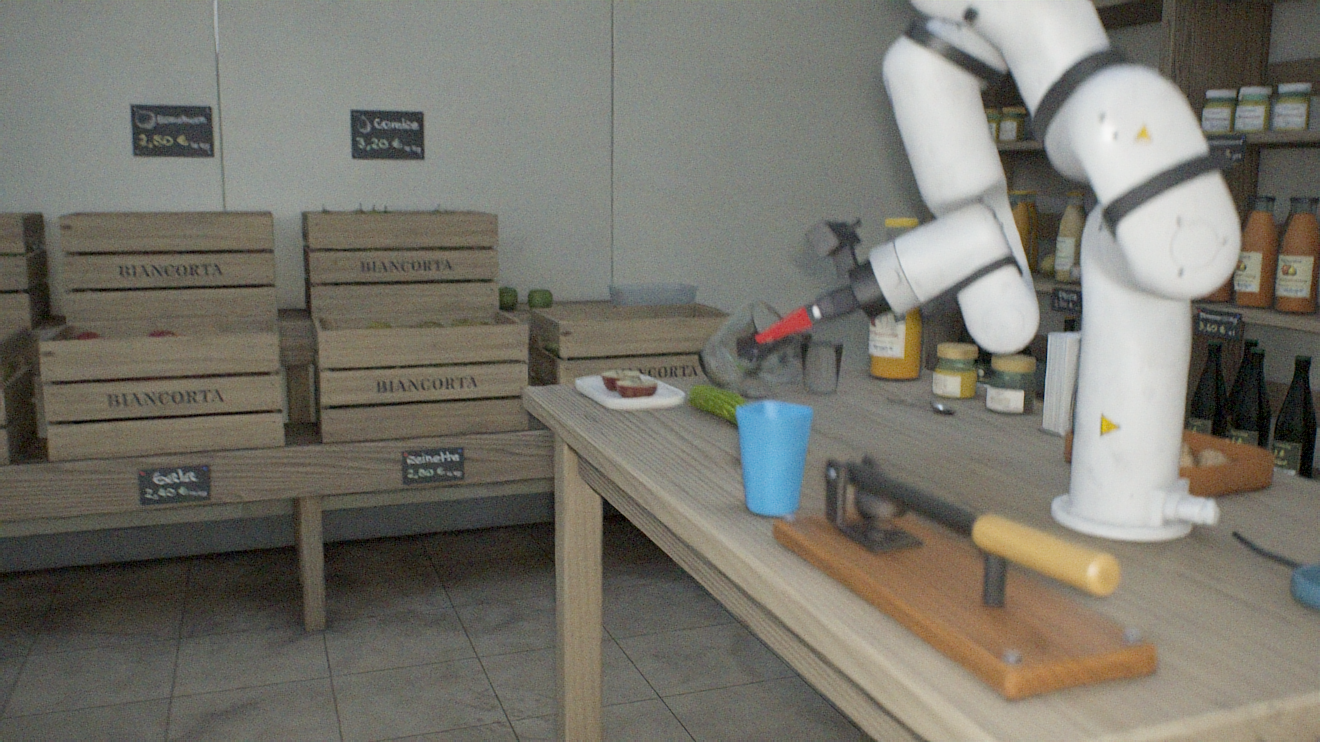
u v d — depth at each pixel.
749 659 2.596
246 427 2.581
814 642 0.840
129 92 3.016
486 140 3.371
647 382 1.609
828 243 1.156
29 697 2.349
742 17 3.589
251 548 3.321
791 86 3.687
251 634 2.701
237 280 2.859
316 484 2.639
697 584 3.078
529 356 3.528
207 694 2.382
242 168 3.147
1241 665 0.740
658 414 1.528
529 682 2.465
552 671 2.522
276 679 2.460
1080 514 1.042
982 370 3.539
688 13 3.524
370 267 2.970
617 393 1.648
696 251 3.666
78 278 2.731
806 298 3.834
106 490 2.479
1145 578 0.906
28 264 2.721
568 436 1.479
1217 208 0.896
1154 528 1.001
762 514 1.071
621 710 2.339
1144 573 0.918
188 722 2.256
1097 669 0.706
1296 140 2.359
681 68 3.546
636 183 3.557
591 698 1.742
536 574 3.143
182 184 3.100
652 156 3.561
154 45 3.018
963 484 1.187
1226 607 0.843
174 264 2.801
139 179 3.060
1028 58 0.968
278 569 3.154
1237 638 0.785
